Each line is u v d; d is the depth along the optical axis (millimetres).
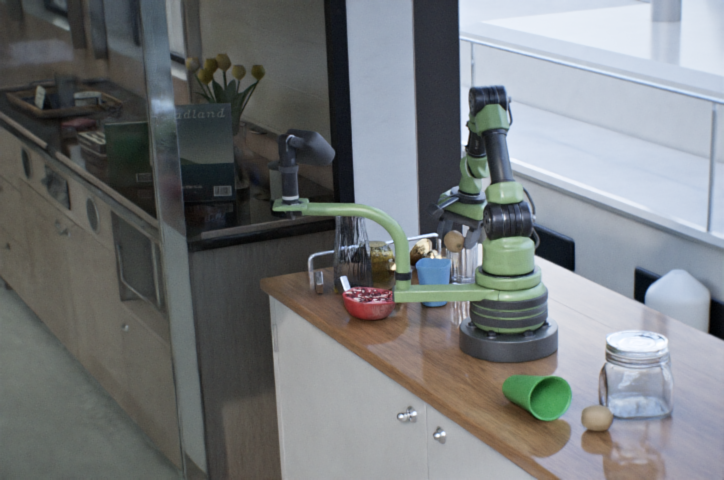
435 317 2920
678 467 2242
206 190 3830
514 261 2648
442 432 2563
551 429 2391
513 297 2652
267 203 3787
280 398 3272
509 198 2643
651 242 5965
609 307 3102
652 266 5995
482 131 2695
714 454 2281
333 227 3625
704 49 7534
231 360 3636
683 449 2302
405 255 2655
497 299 2657
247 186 3960
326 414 3042
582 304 3126
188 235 3532
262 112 4180
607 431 2376
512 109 8052
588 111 7654
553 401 2461
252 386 3684
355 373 2863
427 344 2779
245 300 3599
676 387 2540
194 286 3529
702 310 5577
